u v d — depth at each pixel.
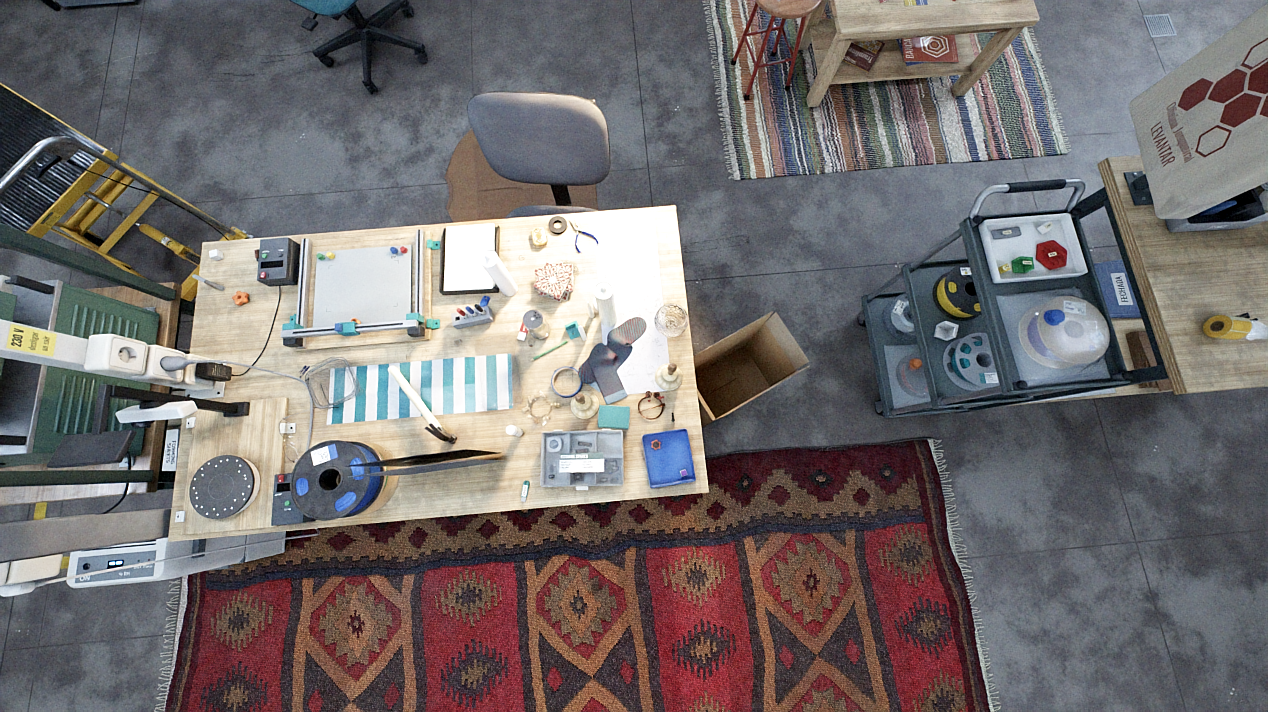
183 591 1.857
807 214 2.222
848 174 2.267
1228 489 1.960
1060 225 1.363
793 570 1.883
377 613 1.843
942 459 1.982
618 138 2.306
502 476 1.230
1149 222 1.225
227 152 2.282
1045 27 2.454
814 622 1.841
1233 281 1.191
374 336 1.297
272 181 2.250
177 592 1.859
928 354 1.585
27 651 1.817
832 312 2.119
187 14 2.454
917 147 2.293
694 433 1.255
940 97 2.354
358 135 2.305
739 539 1.902
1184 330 1.163
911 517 1.925
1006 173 2.271
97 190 2.076
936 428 2.010
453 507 1.213
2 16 2.448
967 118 2.329
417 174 2.260
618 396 1.271
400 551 1.891
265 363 1.292
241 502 1.169
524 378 1.286
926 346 1.591
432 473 1.231
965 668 1.808
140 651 1.818
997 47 2.080
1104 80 2.386
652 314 1.324
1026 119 2.330
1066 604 1.864
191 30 2.433
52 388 1.092
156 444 1.305
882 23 1.931
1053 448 1.994
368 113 2.331
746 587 1.866
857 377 2.056
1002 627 1.846
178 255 2.168
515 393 1.277
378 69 2.386
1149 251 1.208
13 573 0.908
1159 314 1.176
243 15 2.454
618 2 2.479
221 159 2.274
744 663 1.810
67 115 2.323
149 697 1.785
